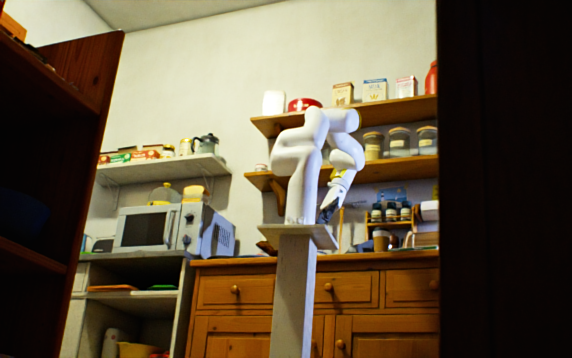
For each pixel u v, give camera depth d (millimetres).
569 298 241
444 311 262
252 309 2590
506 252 256
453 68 299
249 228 3274
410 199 3011
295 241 2132
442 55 307
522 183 265
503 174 269
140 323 3267
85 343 2889
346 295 2459
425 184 3012
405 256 2411
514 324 245
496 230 261
